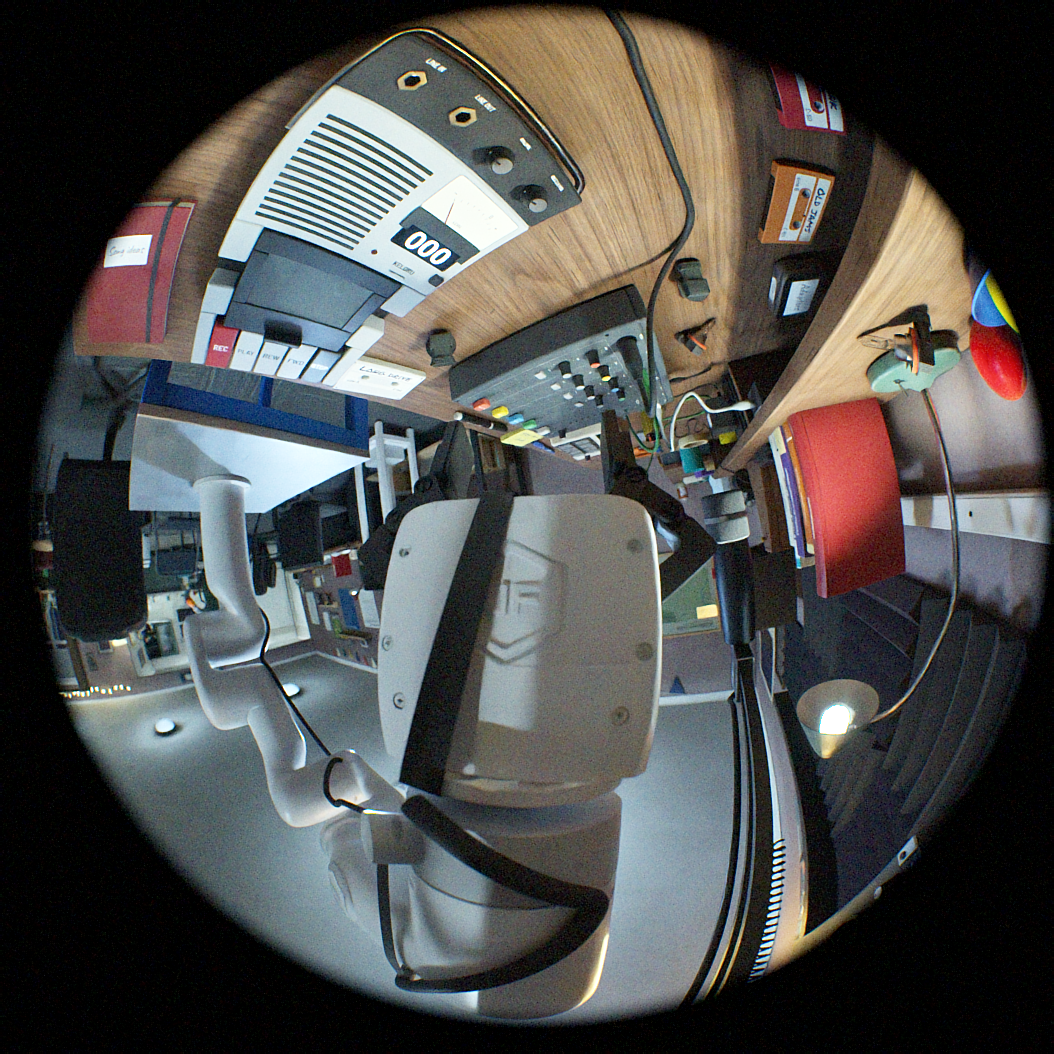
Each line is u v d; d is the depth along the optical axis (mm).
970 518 94
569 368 316
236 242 62
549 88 51
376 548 139
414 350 304
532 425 473
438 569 105
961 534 120
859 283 64
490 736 74
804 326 307
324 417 1637
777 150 60
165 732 940
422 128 53
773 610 794
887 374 120
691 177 116
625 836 913
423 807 51
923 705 132
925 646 159
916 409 180
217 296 85
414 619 97
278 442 329
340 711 2493
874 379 139
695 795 1048
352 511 2725
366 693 2992
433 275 157
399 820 55
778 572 790
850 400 235
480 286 232
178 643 3148
